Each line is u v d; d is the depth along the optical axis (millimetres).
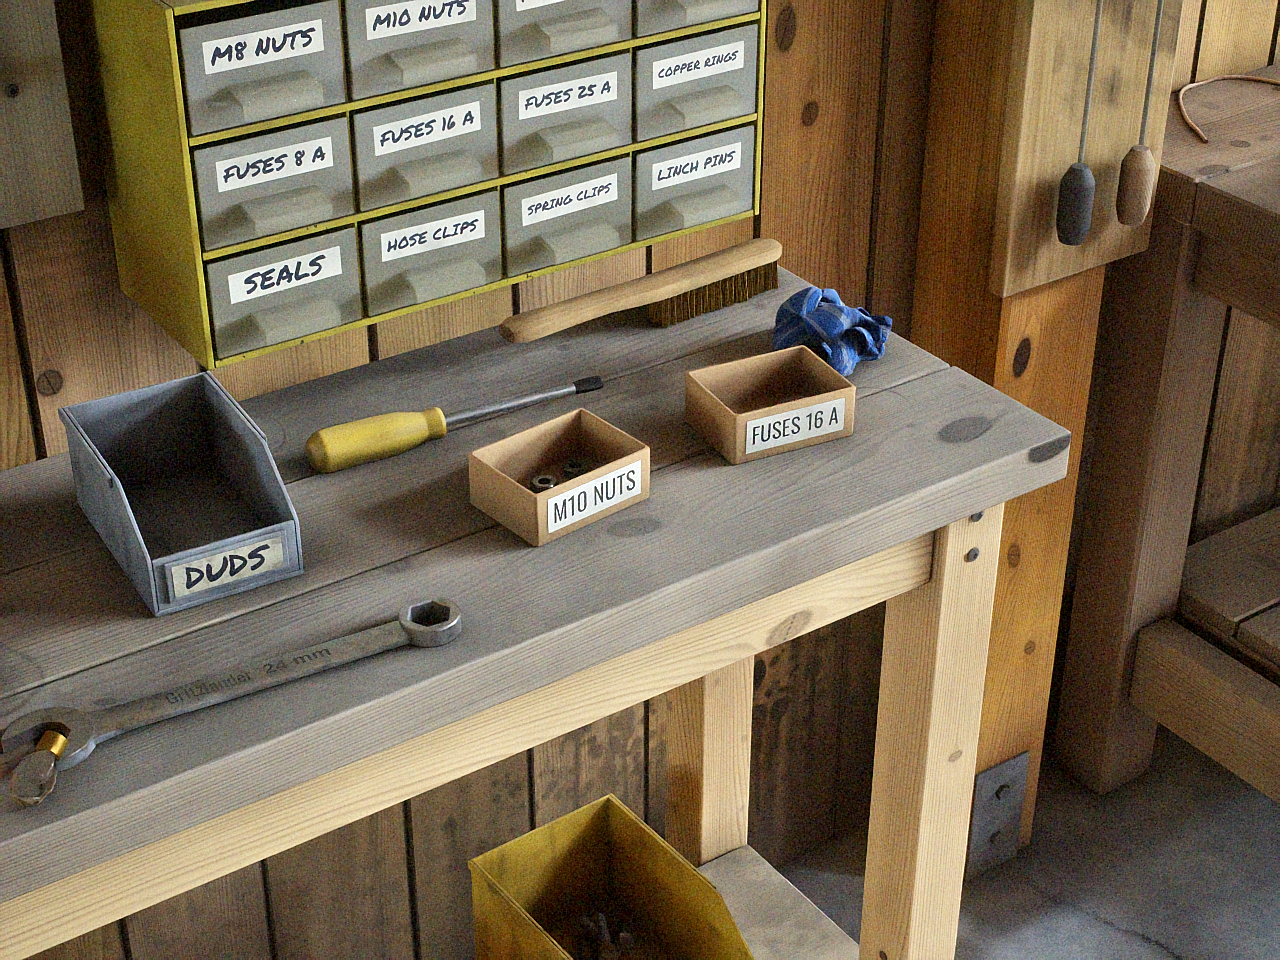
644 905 1868
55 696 1204
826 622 1475
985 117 1932
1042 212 1923
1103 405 2307
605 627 1287
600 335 1611
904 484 1416
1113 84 1903
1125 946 2296
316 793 1259
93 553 1337
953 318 2058
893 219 2047
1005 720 2293
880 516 1396
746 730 1927
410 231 1514
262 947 1977
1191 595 2416
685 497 1400
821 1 1871
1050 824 2475
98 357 1600
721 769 1930
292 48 1394
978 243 1993
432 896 2083
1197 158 2039
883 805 1670
